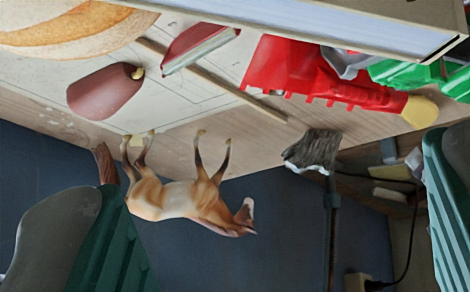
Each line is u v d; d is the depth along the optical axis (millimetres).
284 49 620
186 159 1065
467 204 68
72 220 80
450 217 70
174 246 1237
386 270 2003
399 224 2072
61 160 1062
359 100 624
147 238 1182
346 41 327
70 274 74
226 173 1135
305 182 1714
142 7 290
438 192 74
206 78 786
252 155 1056
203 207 908
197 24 678
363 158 1532
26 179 997
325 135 957
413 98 844
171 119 914
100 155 905
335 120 934
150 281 92
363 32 319
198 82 811
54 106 864
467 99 472
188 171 1120
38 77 787
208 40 634
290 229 1597
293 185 1659
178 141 991
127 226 87
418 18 311
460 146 74
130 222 88
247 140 996
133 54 742
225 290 1332
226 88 815
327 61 616
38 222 82
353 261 1834
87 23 505
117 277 83
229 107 882
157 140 985
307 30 316
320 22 310
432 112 869
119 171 1164
